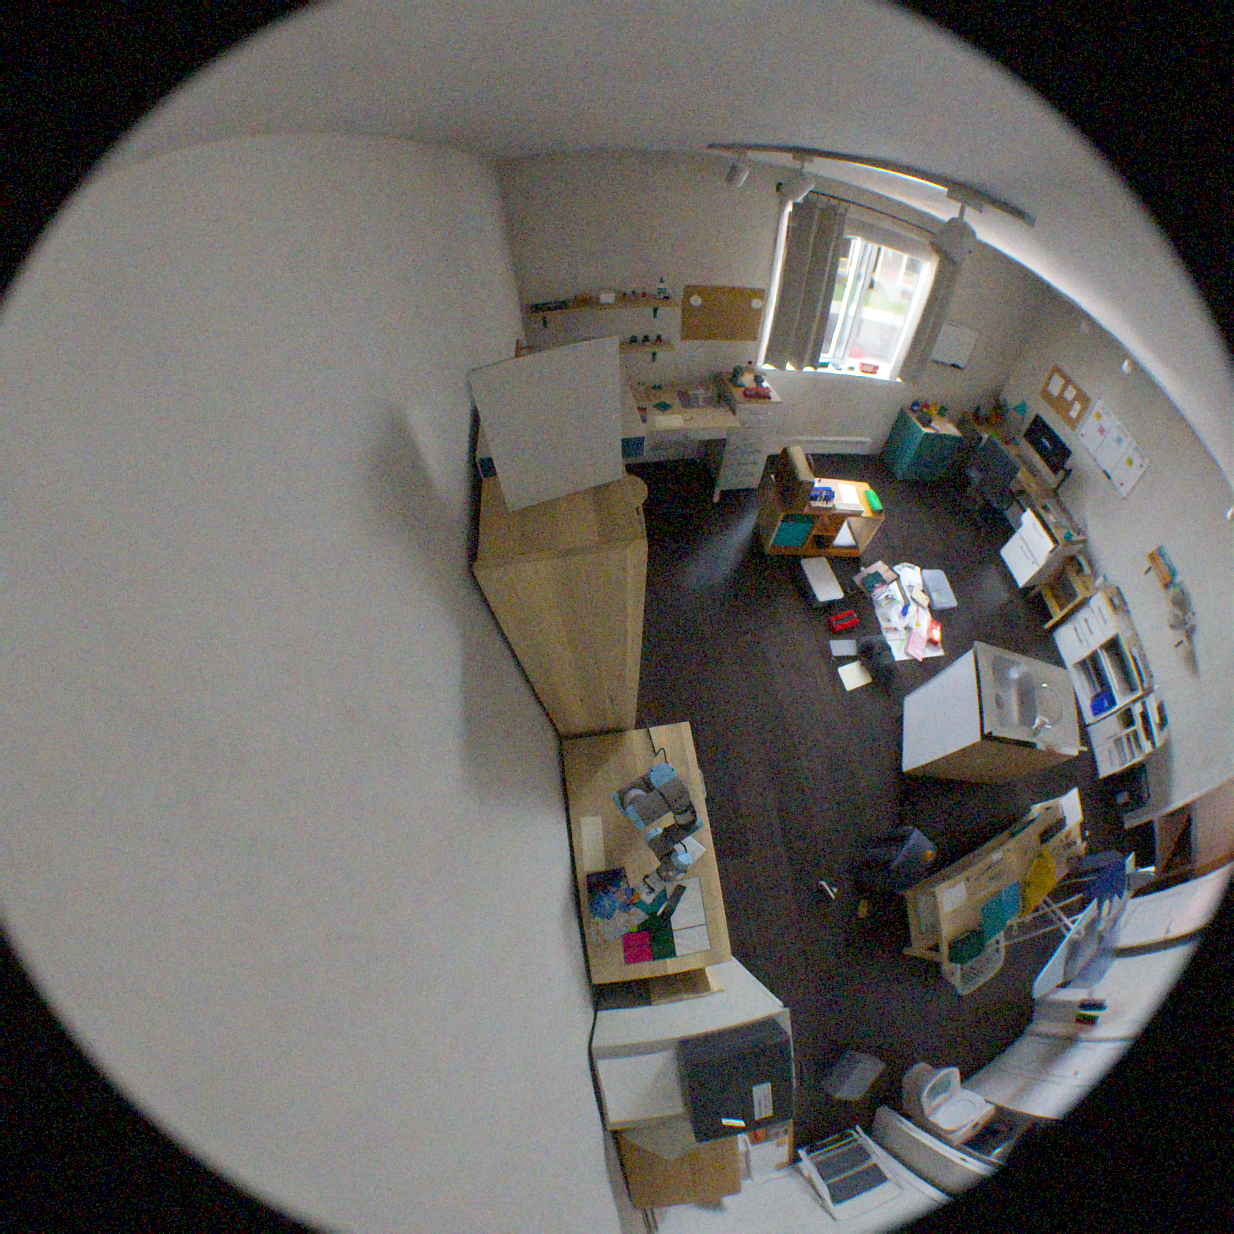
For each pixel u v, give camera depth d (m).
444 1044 0.240
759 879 1.843
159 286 0.078
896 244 1.630
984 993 1.120
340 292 0.271
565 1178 0.249
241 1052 0.064
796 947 1.618
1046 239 0.205
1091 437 1.689
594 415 0.617
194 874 0.104
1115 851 1.028
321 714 0.250
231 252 0.121
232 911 0.117
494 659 0.798
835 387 2.839
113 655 0.091
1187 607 0.860
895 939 1.530
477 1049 0.289
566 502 0.729
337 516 0.300
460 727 0.543
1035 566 2.333
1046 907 1.185
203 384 0.138
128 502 0.099
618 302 2.085
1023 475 2.363
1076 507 2.098
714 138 0.641
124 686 0.095
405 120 0.206
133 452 0.098
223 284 0.127
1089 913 0.645
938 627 2.442
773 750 2.196
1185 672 0.868
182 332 0.109
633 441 0.751
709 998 1.033
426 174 0.430
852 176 0.845
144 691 0.106
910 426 2.925
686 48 0.091
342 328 0.287
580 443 0.655
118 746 0.085
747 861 1.899
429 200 0.470
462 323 0.749
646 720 2.335
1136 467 1.245
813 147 0.453
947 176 0.231
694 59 0.111
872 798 1.989
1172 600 1.009
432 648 0.489
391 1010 0.201
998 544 2.888
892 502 3.143
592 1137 0.490
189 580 0.143
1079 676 2.039
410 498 0.465
